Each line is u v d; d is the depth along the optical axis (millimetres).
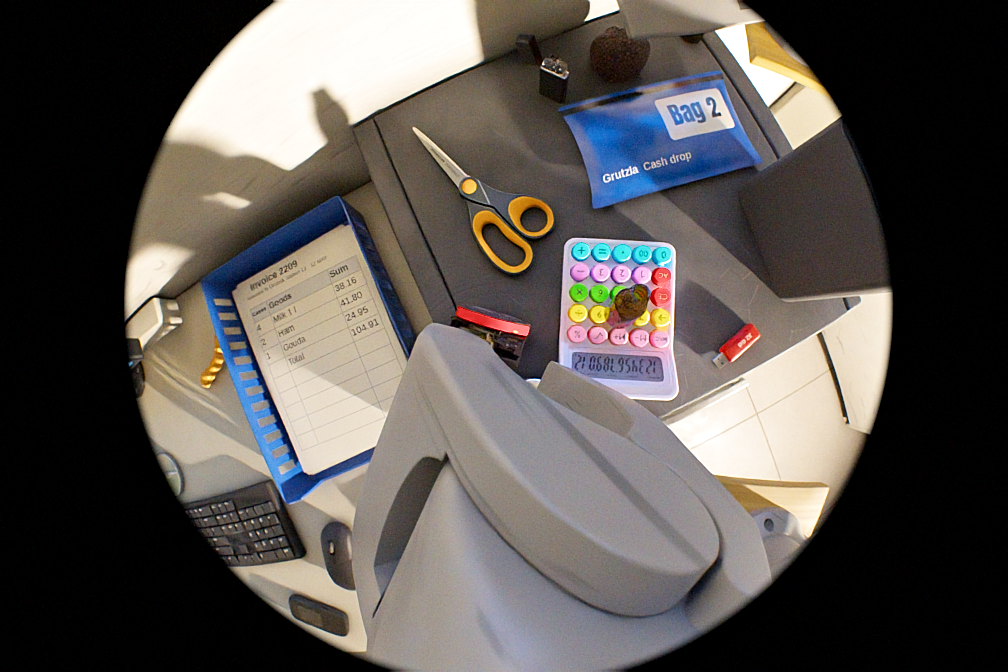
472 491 57
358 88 324
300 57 258
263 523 449
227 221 413
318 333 451
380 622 58
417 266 353
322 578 461
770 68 334
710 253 335
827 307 324
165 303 473
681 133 326
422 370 86
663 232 339
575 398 128
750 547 53
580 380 129
